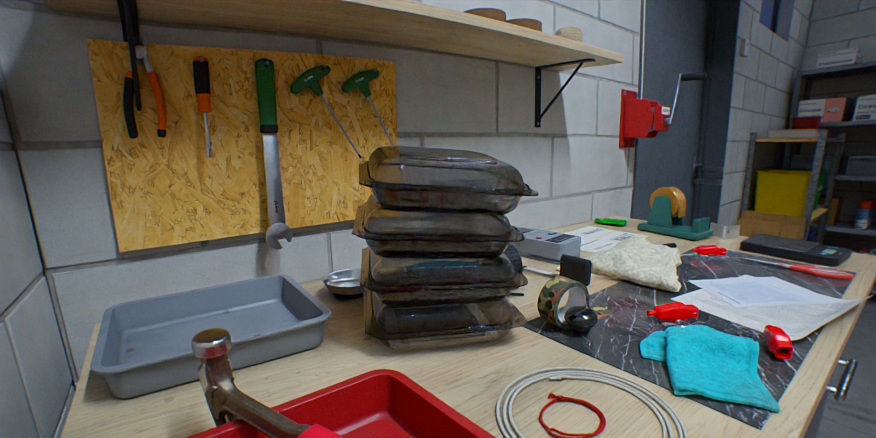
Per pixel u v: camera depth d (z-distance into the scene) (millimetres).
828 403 1674
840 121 2744
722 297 700
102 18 579
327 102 804
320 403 379
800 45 2994
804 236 2341
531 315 671
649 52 1833
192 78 654
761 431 367
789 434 361
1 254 445
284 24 686
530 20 900
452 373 506
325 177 829
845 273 774
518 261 773
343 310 705
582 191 1396
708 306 665
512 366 518
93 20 571
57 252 592
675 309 605
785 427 370
